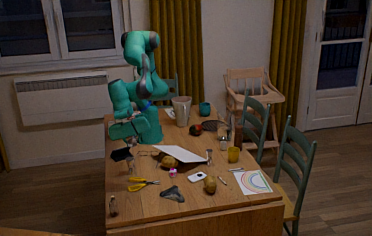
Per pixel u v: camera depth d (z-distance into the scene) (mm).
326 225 2664
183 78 3345
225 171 1984
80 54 3303
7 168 3319
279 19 3280
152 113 2239
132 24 3244
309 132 4074
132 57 1844
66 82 3232
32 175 3416
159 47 3192
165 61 3245
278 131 3736
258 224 1767
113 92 1694
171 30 3147
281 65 3479
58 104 3294
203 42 3445
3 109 3300
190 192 1815
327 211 2809
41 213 2891
